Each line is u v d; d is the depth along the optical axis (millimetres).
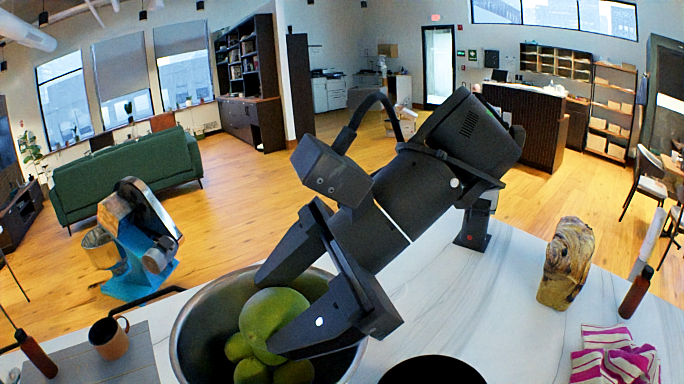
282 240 275
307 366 382
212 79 6051
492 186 213
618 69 2829
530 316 462
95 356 401
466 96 200
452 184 195
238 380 349
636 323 343
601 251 1701
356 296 178
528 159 3354
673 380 182
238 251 2220
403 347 458
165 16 4808
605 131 3330
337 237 206
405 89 7161
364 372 420
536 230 2118
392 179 204
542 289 469
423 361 325
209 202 3070
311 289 483
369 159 3929
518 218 2320
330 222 219
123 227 1566
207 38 5610
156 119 5178
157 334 485
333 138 5033
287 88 4224
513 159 187
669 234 1524
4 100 2411
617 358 270
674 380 180
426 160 197
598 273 510
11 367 282
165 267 1610
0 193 2240
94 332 418
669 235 1524
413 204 197
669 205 2035
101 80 4509
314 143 177
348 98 5839
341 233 206
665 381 194
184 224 2654
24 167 3762
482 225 655
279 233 2430
